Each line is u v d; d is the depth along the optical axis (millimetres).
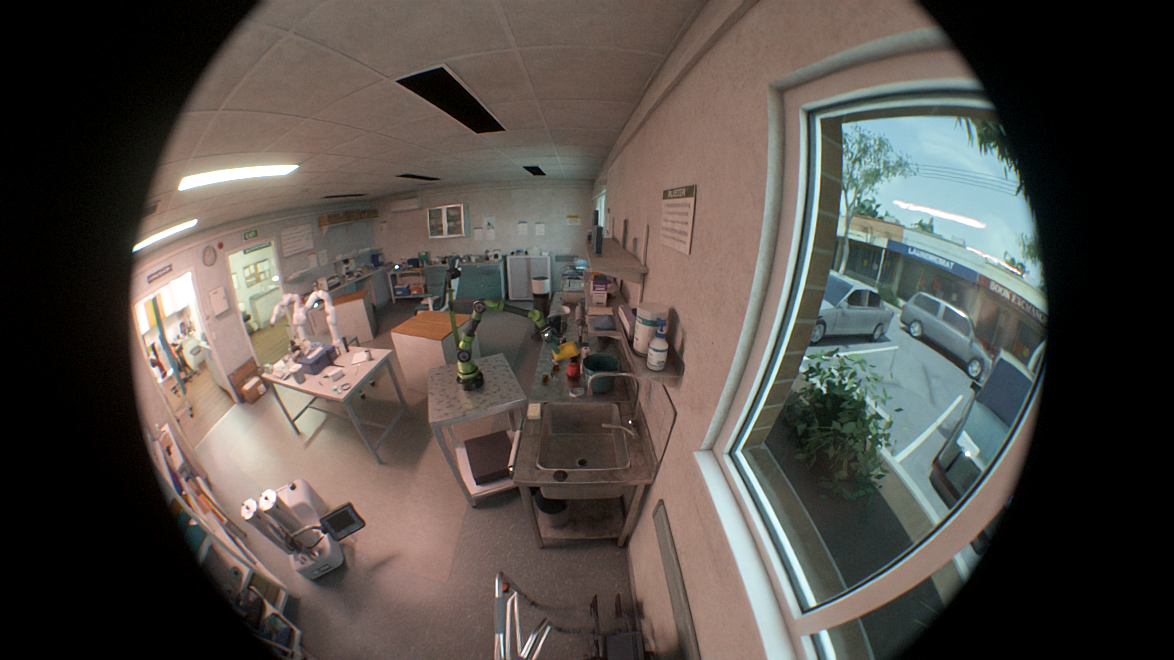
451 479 1742
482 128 1595
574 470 1036
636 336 903
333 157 1313
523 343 3938
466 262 5152
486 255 5625
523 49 665
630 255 1536
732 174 482
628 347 929
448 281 1686
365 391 2536
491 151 2407
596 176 4501
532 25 521
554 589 1062
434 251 5499
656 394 1068
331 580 616
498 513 1537
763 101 320
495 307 1358
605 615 908
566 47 672
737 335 507
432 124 1342
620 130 1771
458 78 801
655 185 1055
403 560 1017
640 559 1030
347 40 282
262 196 1263
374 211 4796
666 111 821
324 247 3607
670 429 856
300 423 1765
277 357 2745
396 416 2061
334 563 716
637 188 1390
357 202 4379
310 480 1250
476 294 5381
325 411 1881
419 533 1246
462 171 3426
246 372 1736
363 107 786
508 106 1264
